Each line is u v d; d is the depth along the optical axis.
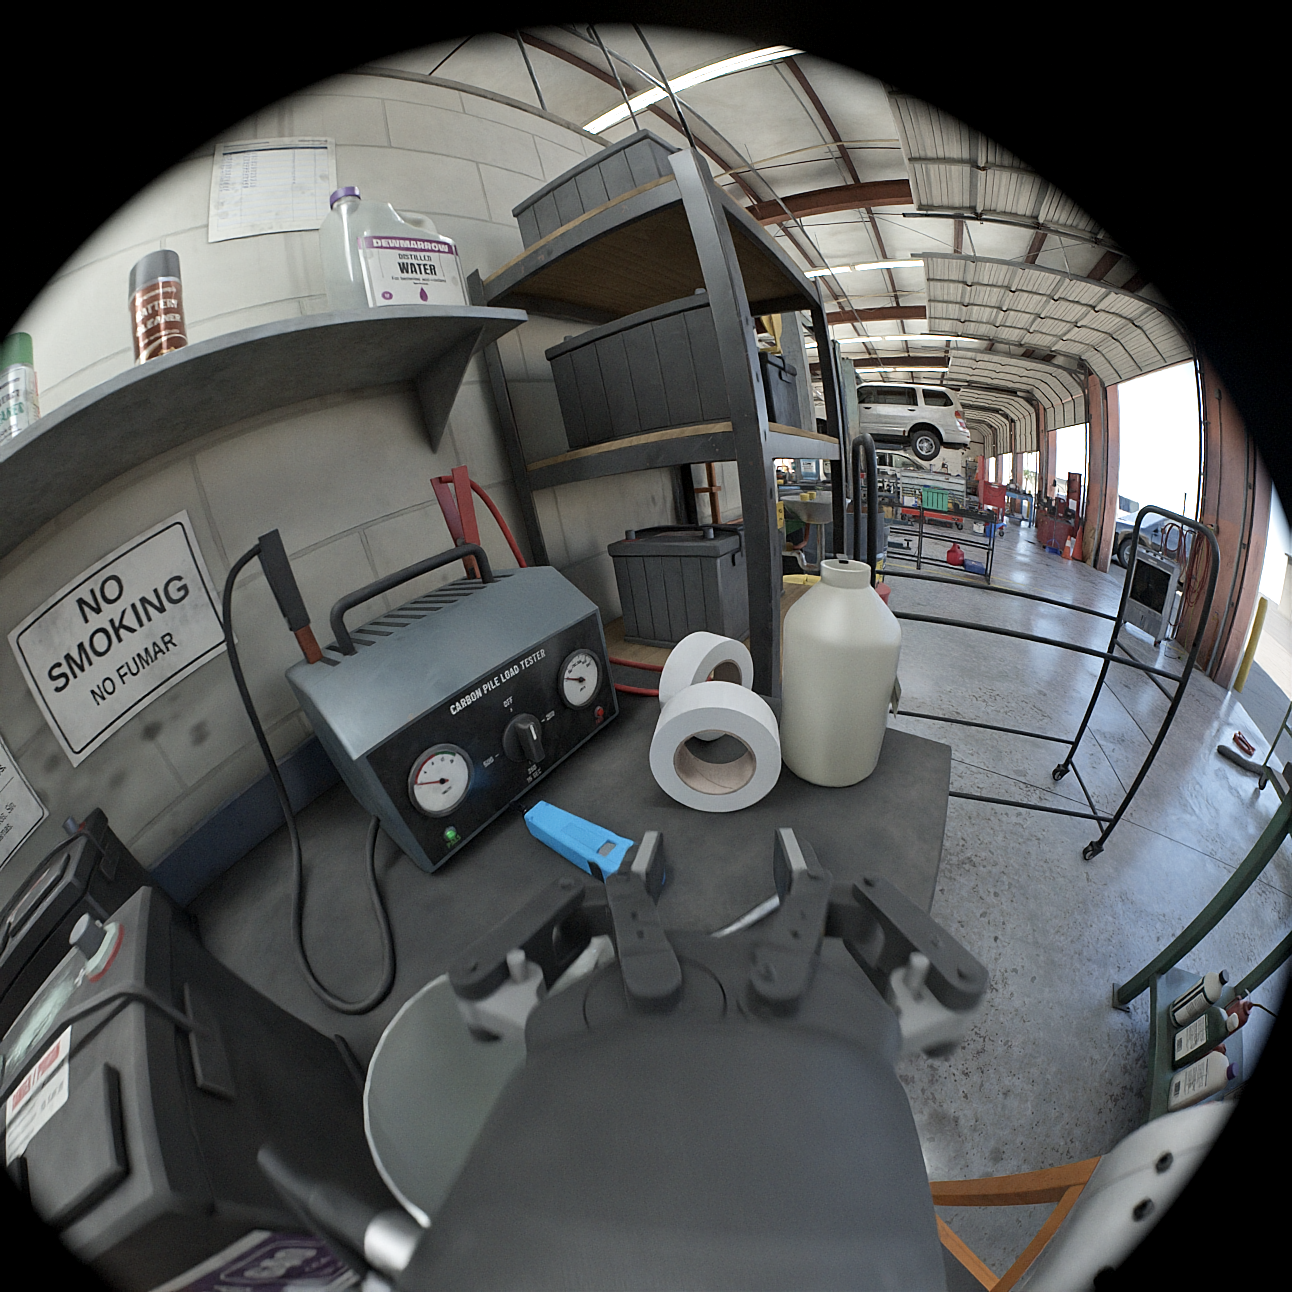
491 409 0.583
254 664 0.448
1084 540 3.956
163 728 0.360
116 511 0.226
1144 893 0.637
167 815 0.380
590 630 0.447
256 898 0.388
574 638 0.432
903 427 6.137
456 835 0.382
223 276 0.158
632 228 0.298
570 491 0.781
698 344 0.403
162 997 0.093
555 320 0.581
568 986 0.091
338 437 0.423
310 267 0.241
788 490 2.866
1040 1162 0.315
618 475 0.866
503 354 0.546
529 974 0.104
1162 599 1.421
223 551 0.365
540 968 0.115
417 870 0.392
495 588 0.413
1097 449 2.646
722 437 0.417
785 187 1.434
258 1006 0.173
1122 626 2.072
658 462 0.491
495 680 0.371
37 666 0.188
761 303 0.563
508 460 0.650
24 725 0.183
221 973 0.158
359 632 0.417
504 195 0.339
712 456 0.441
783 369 0.567
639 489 0.933
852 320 4.428
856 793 0.360
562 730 0.457
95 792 0.286
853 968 0.236
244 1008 0.156
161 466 0.251
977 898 0.988
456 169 0.243
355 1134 0.151
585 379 0.530
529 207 0.309
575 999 0.086
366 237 0.196
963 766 1.436
